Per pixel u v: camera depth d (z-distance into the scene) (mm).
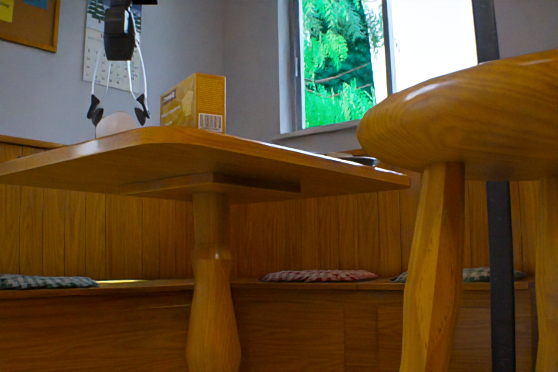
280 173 1319
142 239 2413
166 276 2495
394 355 1745
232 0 2909
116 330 1761
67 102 2197
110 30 1128
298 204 2540
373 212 2315
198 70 2777
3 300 1487
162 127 955
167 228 2524
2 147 1952
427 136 357
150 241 2444
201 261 1424
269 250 2616
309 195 1786
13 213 1966
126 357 1779
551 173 489
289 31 2778
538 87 279
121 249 2323
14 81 2022
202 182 1285
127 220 2359
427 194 421
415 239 426
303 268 2497
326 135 2501
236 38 2869
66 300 1641
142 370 1822
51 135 2132
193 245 2636
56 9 2158
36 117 2086
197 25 2794
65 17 2210
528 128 312
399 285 1739
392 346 1752
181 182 1326
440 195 415
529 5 2001
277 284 2016
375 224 2305
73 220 2159
